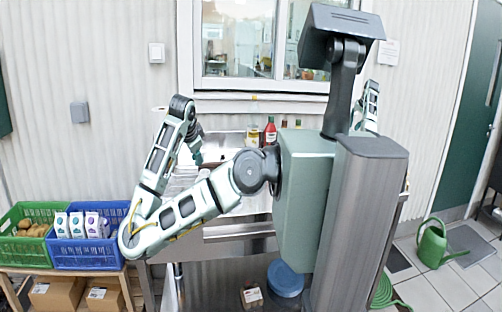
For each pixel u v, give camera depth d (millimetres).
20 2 914
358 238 398
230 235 870
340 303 450
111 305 1190
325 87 1470
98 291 1209
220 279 1420
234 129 1410
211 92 1367
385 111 1623
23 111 1085
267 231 903
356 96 1503
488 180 2211
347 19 466
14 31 946
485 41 1665
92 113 1189
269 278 1390
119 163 1310
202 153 1322
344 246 402
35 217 1139
